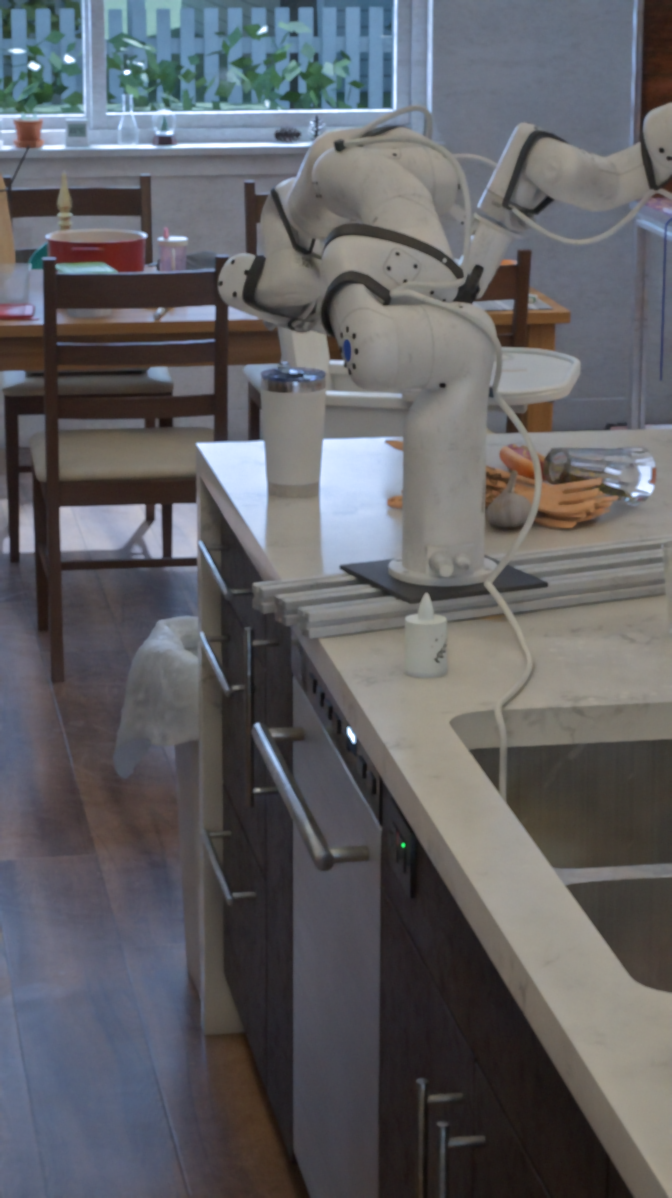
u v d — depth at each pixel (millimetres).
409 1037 2932
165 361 6196
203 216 8729
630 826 3005
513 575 3345
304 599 3264
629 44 8821
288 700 3658
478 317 3261
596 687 3030
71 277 6108
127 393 7326
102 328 6413
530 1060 2400
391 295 3258
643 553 3478
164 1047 4411
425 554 3302
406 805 2737
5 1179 3972
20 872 5160
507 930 2350
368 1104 3189
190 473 6317
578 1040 2134
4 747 5875
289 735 3542
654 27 7708
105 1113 4180
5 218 6794
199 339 6506
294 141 8793
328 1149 3481
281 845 3769
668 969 2610
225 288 3842
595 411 9077
